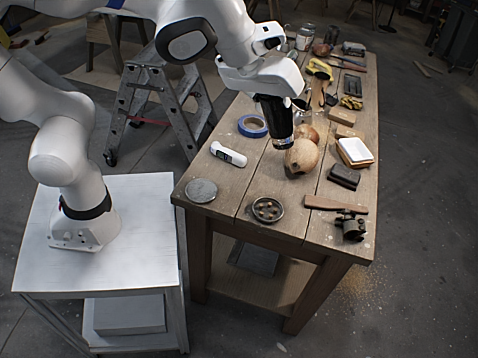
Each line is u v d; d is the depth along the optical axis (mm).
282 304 1328
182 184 951
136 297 1249
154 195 988
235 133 1145
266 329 1452
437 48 4136
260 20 4329
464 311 1562
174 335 1251
